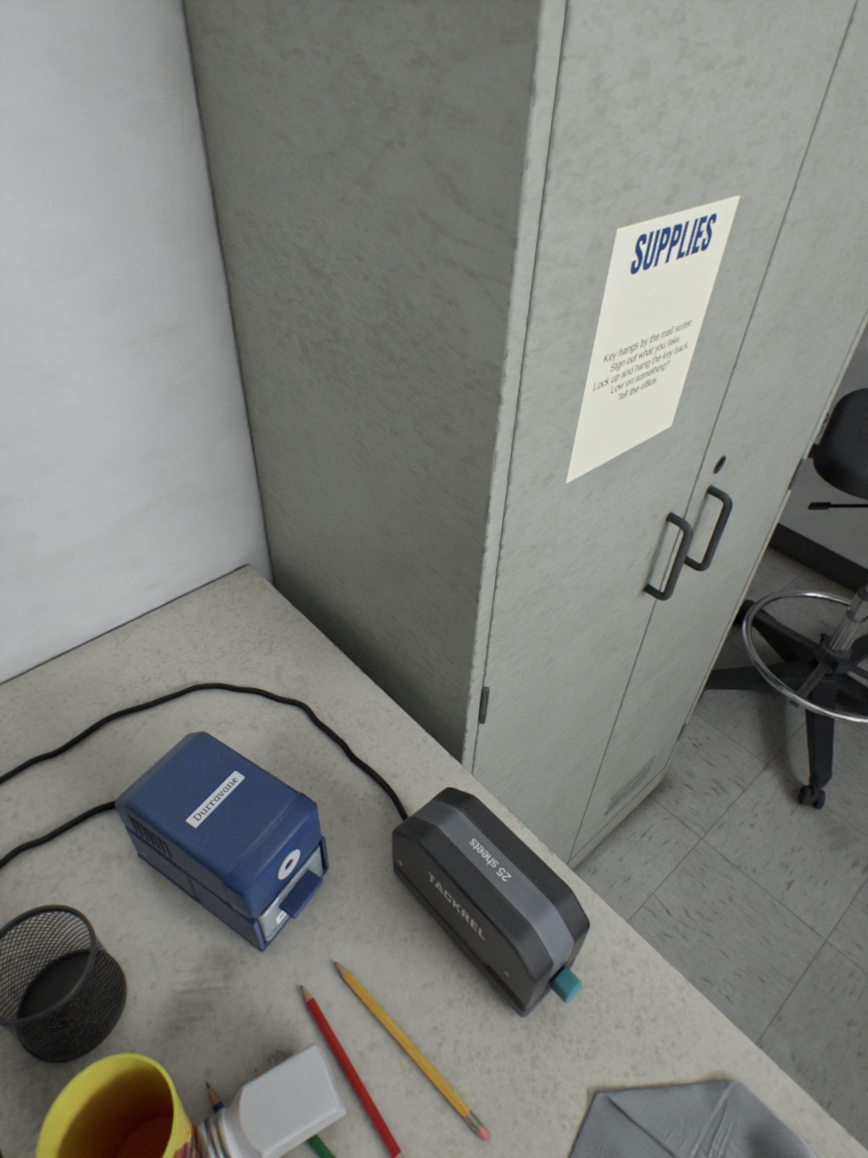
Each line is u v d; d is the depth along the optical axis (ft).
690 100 1.643
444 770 2.534
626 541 2.750
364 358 2.095
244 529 3.193
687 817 5.691
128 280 2.307
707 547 3.189
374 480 2.354
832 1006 4.724
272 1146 1.614
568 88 1.379
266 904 1.939
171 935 2.096
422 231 1.694
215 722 2.648
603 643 3.182
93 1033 1.847
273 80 1.857
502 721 2.852
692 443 2.688
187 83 2.128
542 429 1.942
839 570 7.732
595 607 2.890
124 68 2.004
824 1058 4.503
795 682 6.240
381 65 1.566
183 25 2.046
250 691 2.736
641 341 2.049
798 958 4.938
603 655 3.267
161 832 1.919
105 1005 1.948
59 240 2.116
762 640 7.145
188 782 2.016
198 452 2.822
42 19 1.832
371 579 2.683
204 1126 1.660
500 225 1.515
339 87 1.690
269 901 1.948
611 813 5.239
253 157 2.070
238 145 2.100
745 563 4.117
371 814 2.400
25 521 2.492
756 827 5.649
